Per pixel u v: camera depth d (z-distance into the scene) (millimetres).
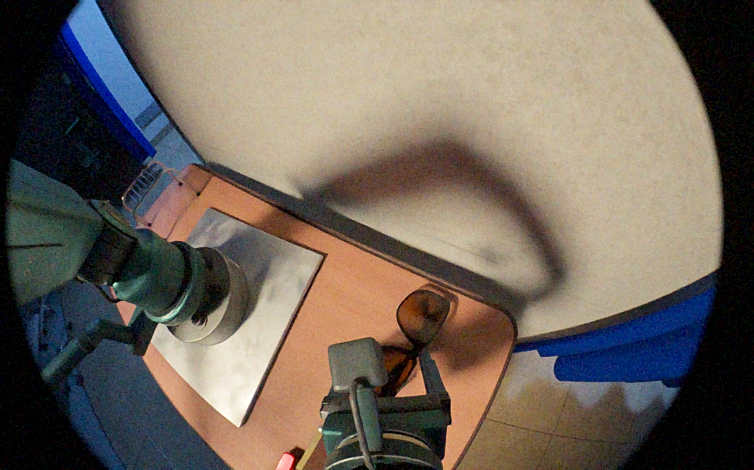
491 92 135
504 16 89
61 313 1088
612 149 106
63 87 1814
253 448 206
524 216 210
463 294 296
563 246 207
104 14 183
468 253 324
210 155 534
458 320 278
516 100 129
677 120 56
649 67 53
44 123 1692
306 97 224
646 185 101
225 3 148
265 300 310
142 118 1865
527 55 101
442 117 173
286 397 247
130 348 194
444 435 106
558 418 607
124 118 1262
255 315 300
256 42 182
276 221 392
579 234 182
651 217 112
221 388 244
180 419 749
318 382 256
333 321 297
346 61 168
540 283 287
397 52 144
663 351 200
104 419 645
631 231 136
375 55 153
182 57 241
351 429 107
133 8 168
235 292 285
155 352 280
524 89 119
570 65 89
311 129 266
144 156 1652
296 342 286
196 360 266
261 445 209
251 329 289
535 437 590
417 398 142
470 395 225
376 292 312
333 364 95
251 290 320
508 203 209
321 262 344
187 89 312
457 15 103
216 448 201
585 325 307
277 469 180
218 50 208
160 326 296
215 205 433
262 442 212
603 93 86
